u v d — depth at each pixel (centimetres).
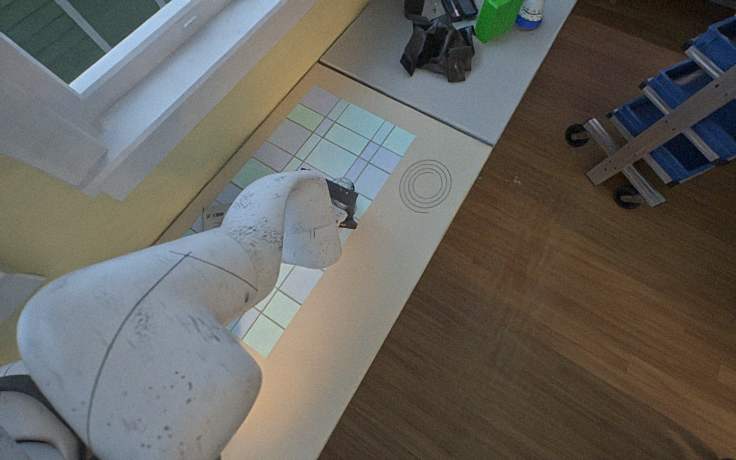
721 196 156.0
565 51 192.4
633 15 202.4
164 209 73.8
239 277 24.3
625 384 127.3
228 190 80.0
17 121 42.1
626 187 146.8
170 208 75.2
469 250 148.5
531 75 91.8
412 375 129.9
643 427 121.9
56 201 52.6
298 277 71.6
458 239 150.6
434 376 129.6
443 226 75.5
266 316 68.7
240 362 18.7
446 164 81.7
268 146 84.5
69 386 15.1
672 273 142.9
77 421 15.2
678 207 154.3
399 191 78.9
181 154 70.0
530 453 119.5
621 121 138.1
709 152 111.2
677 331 134.0
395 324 137.2
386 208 77.5
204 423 15.8
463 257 147.4
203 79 60.4
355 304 69.4
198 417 15.6
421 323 137.2
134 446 14.6
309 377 64.3
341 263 72.8
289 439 60.5
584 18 202.3
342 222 61.3
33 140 44.5
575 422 122.9
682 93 112.7
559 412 124.2
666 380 127.5
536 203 156.5
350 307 69.2
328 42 96.7
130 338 16.1
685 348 131.6
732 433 120.6
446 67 89.1
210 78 61.4
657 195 136.6
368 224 76.1
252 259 26.2
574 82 183.6
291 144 84.6
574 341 133.5
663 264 144.4
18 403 27.0
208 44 63.2
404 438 122.0
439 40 91.9
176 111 58.6
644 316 136.5
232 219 30.4
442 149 83.3
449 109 88.0
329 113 88.1
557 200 156.9
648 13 202.8
